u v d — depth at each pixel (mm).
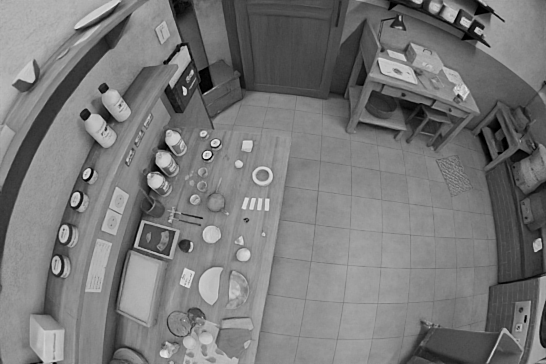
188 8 3874
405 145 2004
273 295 1473
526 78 1019
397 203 1740
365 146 2002
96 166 505
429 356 1111
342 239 1634
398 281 1453
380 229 1651
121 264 733
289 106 2239
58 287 352
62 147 423
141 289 689
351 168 1902
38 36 230
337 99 2282
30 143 310
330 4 1291
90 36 283
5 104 206
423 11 1007
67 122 425
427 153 1959
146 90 629
